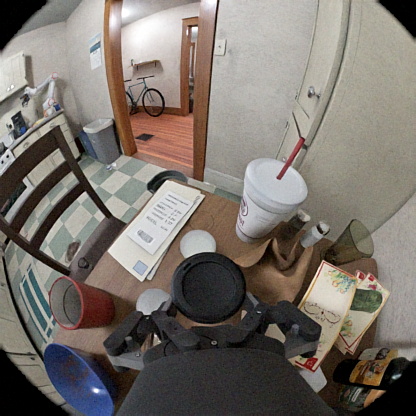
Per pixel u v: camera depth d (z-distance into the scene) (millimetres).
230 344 52
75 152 1458
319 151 282
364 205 291
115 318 162
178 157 1740
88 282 191
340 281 186
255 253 232
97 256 479
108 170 1491
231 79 708
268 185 177
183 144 1963
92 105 1285
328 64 160
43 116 909
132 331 65
